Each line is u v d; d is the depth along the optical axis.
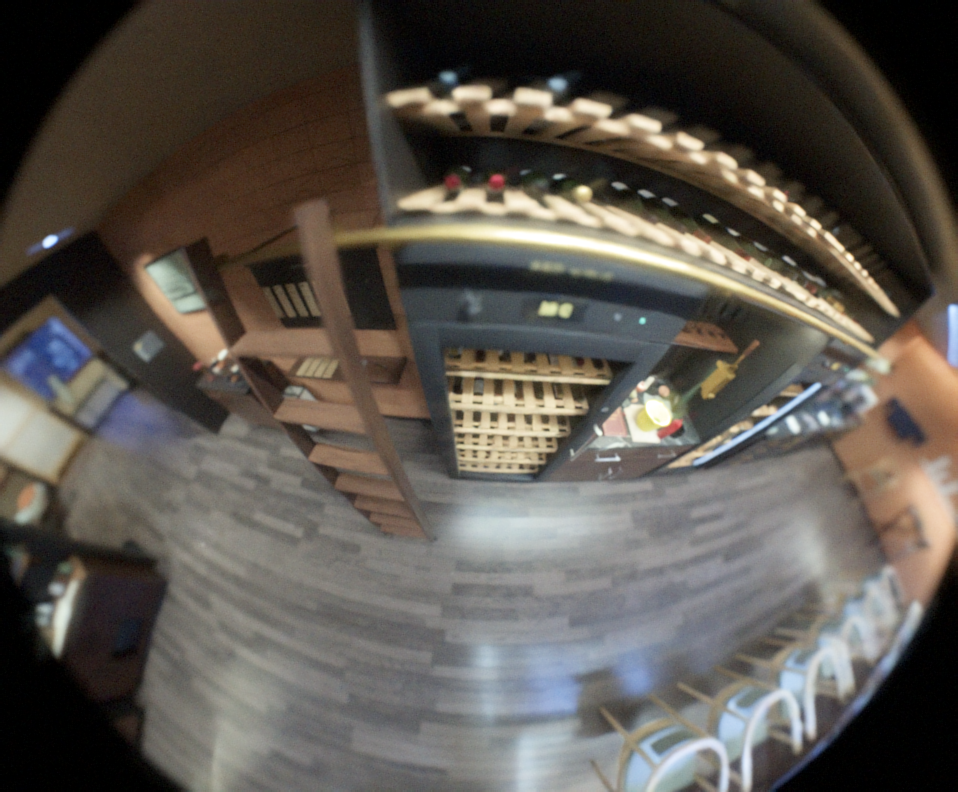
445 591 1.303
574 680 0.849
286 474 1.766
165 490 1.340
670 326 0.508
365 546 1.467
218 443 1.850
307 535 1.449
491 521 1.663
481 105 0.265
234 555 1.188
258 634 0.845
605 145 0.475
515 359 0.841
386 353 1.513
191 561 1.018
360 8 0.100
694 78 0.200
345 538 1.486
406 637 1.062
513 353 0.862
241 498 1.529
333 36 0.220
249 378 0.480
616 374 0.734
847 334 0.353
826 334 0.389
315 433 2.087
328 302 0.353
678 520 1.554
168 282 0.927
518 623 1.156
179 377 1.450
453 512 1.703
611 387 0.763
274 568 1.216
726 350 0.921
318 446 0.768
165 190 0.499
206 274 0.318
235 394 1.437
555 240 0.334
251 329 1.349
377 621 1.113
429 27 0.205
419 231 0.336
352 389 0.476
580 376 0.803
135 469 1.348
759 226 0.586
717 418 1.041
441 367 0.694
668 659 0.818
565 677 0.871
